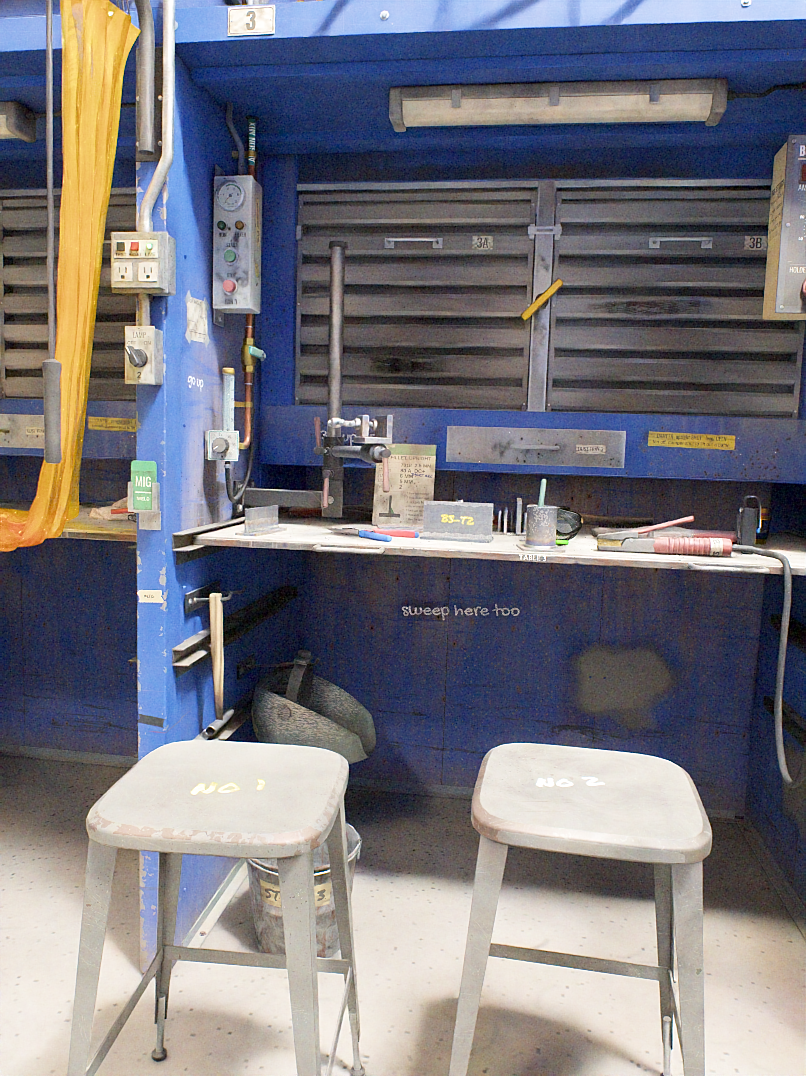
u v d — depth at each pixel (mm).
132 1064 1398
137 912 1859
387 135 1798
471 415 1965
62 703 2728
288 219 1978
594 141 1827
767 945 1807
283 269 1993
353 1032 1370
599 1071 1418
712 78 1495
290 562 2402
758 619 2372
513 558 1547
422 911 1904
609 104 1528
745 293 1900
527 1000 1602
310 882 1026
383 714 2568
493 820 1070
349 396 2020
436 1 1355
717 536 1711
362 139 1807
